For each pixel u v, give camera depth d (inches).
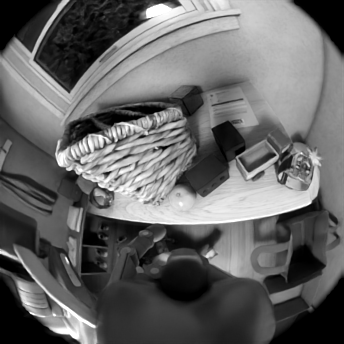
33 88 12.24
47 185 36.40
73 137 9.49
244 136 11.16
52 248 8.87
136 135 7.32
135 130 6.84
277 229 22.64
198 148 12.63
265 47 8.64
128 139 6.97
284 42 6.12
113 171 7.19
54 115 21.27
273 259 19.80
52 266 6.78
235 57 11.88
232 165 10.59
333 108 6.93
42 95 15.11
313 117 15.20
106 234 49.25
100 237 49.44
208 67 14.29
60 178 43.12
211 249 25.68
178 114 8.67
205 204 10.25
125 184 8.25
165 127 8.36
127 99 20.22
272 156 7.86
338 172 8.74
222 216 9.07
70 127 11.49
